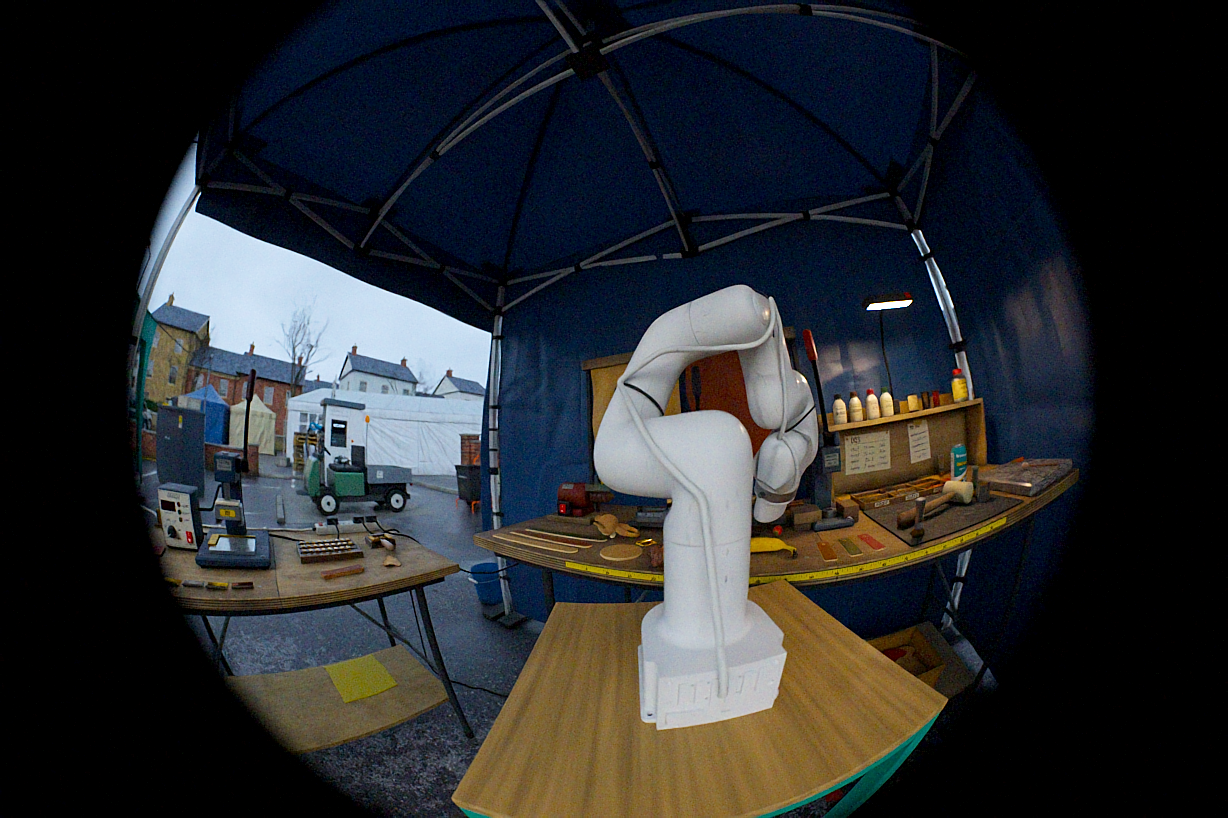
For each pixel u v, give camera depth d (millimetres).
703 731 121
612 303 1462
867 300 661
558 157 1133
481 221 1359
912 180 639
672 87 780
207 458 1887
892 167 699
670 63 698
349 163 664
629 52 686
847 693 103
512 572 1493
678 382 1175
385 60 366
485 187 1169
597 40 429
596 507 1008
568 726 137
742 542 204
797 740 78
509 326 1764
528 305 1714
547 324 1632
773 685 135
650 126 939
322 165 585
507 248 1647
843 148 781
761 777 54
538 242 1595
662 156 1053
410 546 735
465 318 1618
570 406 1477
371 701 328
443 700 477
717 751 94
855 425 739
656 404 355
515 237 1582
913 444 696
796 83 579
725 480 207
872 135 608
